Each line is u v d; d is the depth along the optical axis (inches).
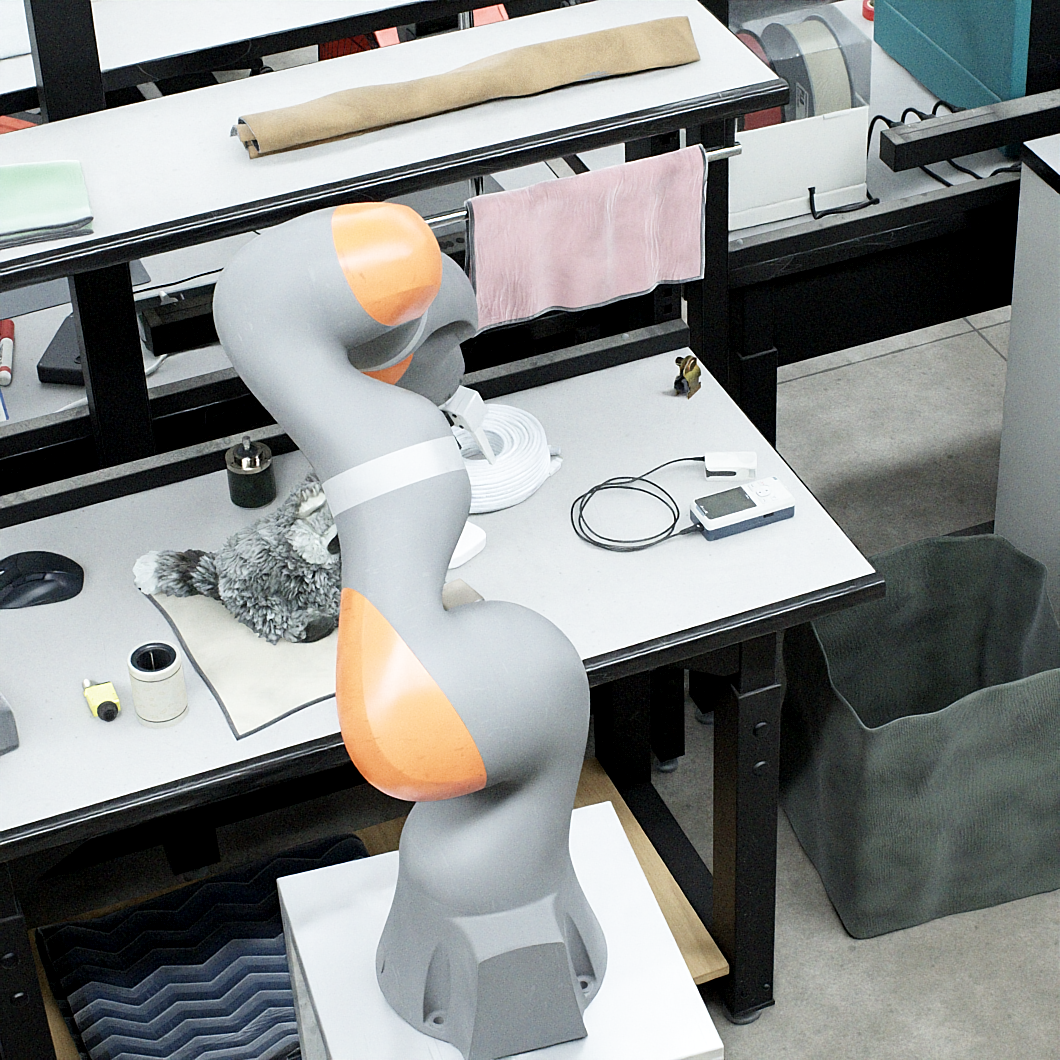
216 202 111.94
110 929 140.18
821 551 124.65
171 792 113.10
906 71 162.61
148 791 113.09
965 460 182.11
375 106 115.24
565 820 101.83
